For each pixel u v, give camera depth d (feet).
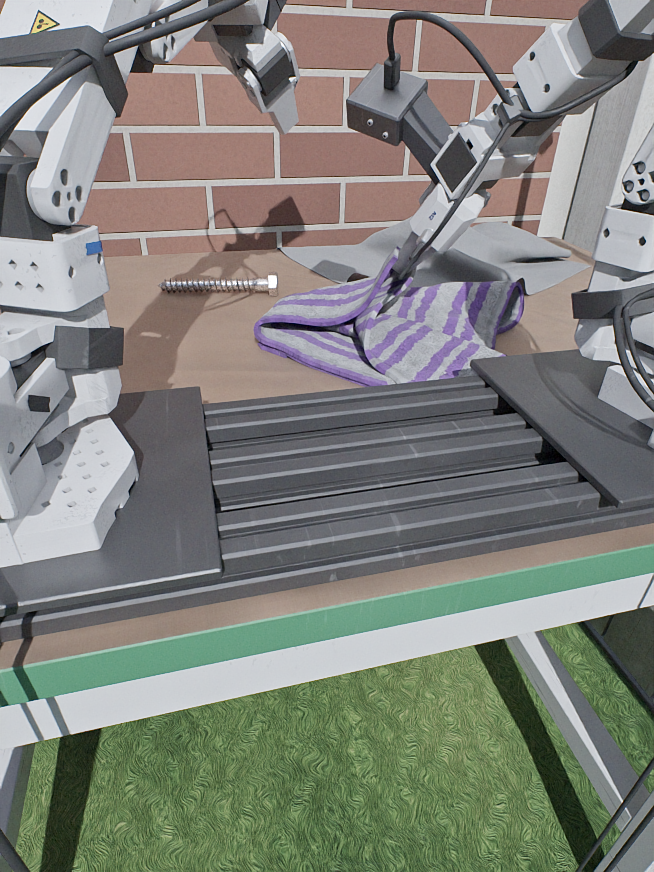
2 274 0.746
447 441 1.027
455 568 0.894
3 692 0.752
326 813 3.100
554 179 2.981
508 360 1.281
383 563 0.863
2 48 0.743
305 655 0.932
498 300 1.694
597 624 3.964
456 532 0.866
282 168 2.579
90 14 0.749
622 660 3.763
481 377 1.248
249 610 0.816
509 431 1.092
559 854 2.960
